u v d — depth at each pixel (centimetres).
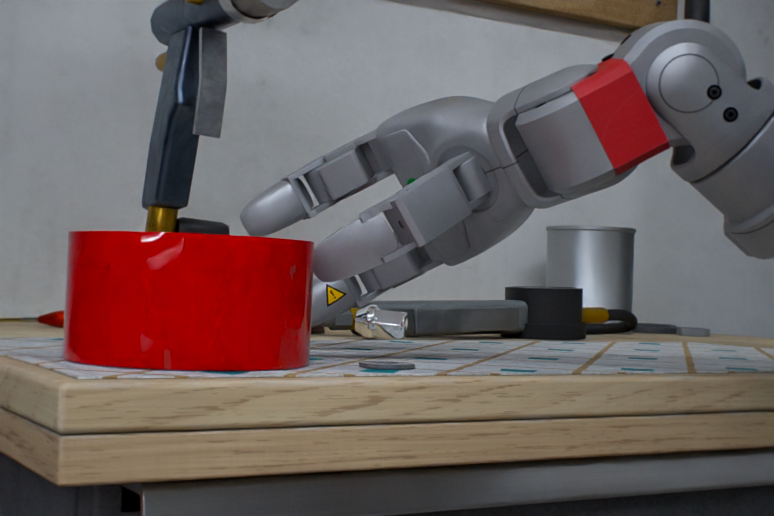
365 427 48.8
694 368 62.2
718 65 52.7
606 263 109.0
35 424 45.4
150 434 44.1
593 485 57.6
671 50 52.7
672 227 128.7
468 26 115.0
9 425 48.5
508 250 117.3
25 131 93.2
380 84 109.9
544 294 92.1
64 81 94.8
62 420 42.3
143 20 98.2
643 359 68.8
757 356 77.1
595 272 108.9
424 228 55.9
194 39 79.8
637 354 74.1
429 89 112.7
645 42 53.1
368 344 74.0
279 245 49.8
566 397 54.0
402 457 49.6
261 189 103.6
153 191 81.3
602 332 104.0
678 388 57.6
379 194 109.8
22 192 93.1
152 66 98.6
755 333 135.2
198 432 45.0
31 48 93.5
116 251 48.4
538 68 119.4
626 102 52.8
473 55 115.3
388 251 56.4
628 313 99.4
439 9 113.3
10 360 51.6
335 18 107.5
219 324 48.1
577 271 109.3
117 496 48.4
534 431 53.2
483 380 51.7
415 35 111.9
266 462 46.4
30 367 48.3
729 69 52.9
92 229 95.9
